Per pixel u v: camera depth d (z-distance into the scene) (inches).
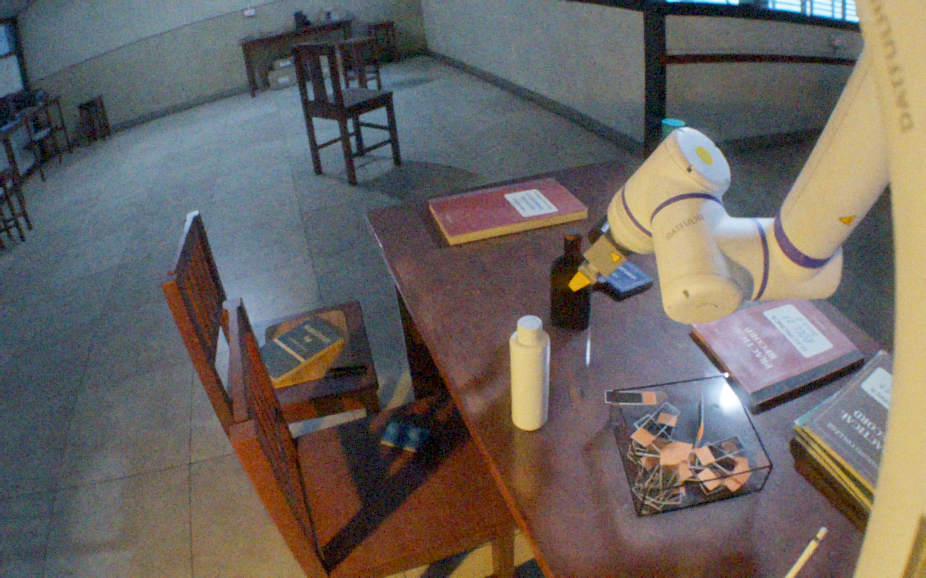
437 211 52.11
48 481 64.76
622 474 26.69
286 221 128.16
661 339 35.06
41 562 52.44
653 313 37.45
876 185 14.96
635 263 43.02
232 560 55.15
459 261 46.01
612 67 139.60
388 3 279.89
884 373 26.42
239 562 54.94
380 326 90.04
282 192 144.17
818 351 30.76
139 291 109.11
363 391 52.61
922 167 4.94
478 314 39.70
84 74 242.99
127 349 91.59
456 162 147.32
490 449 29.38
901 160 5.50
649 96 128.02
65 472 66.45
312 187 144.19
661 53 118.55
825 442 23.61
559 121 170.93
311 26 256.04
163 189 163.22
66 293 113.29
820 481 23.27
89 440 72.17
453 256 46.79
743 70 127.81
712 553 21.68
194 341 45.96
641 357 33.90
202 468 67.27
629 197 27.84
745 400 29.33
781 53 127.74
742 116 135.34
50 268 127.01
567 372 33.69
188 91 270.27
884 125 6.07
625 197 28.20
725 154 139.46
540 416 29.54
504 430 30.41
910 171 5.27
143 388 81.99
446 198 54.32
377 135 175.94
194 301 49.27
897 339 6.12
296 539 32.72
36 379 85.97
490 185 58.34
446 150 156.24
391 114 142.30
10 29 205.15
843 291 82.33
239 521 59.91
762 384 29.44
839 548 19.60
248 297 101.83
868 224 101.12
